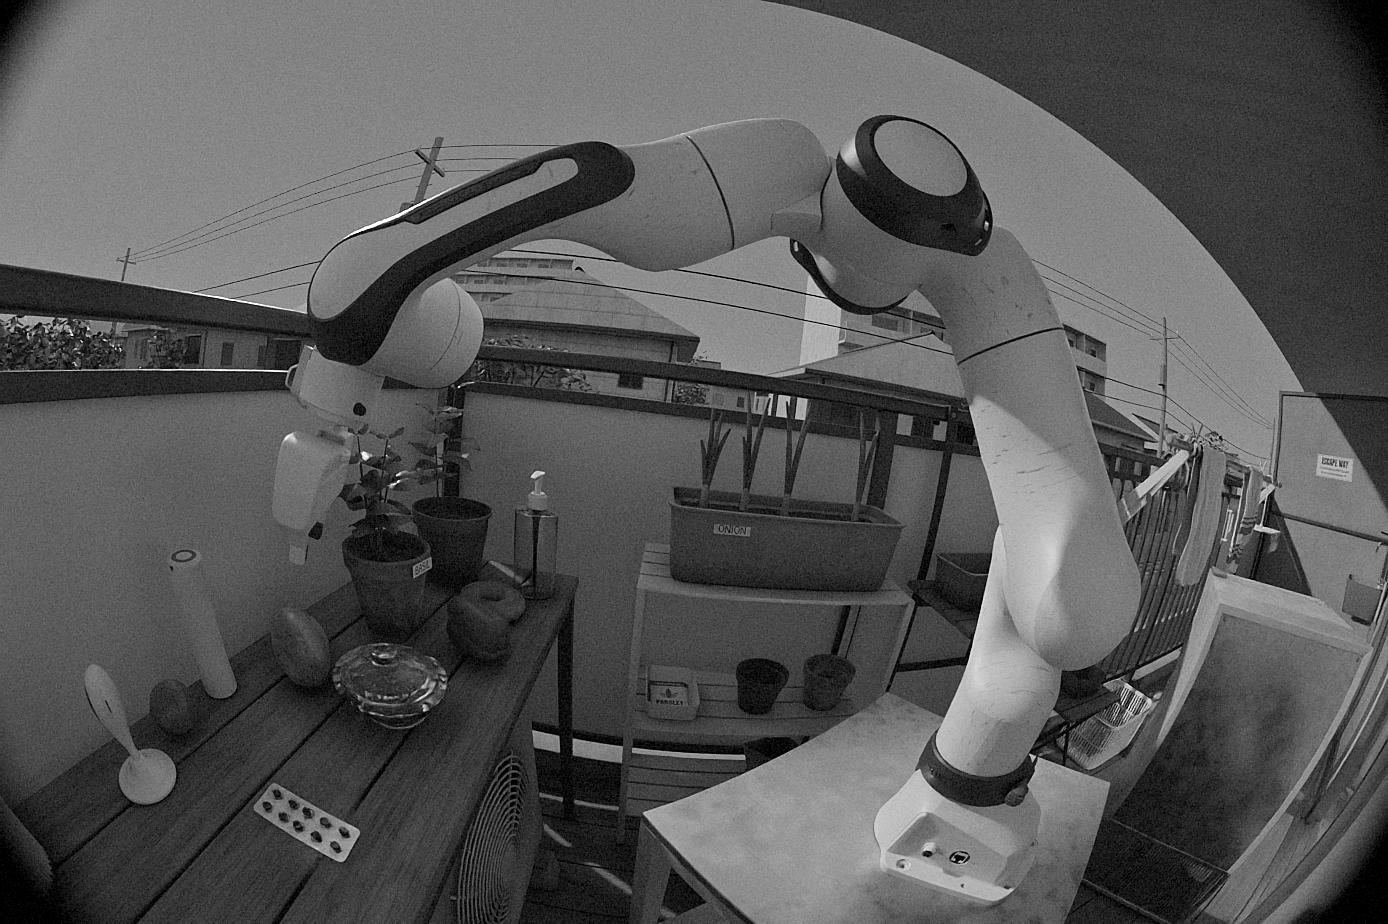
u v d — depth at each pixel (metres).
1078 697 0.825
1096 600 0.186
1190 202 0.889
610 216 0.277
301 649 0.302
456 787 0.274
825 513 0.923
